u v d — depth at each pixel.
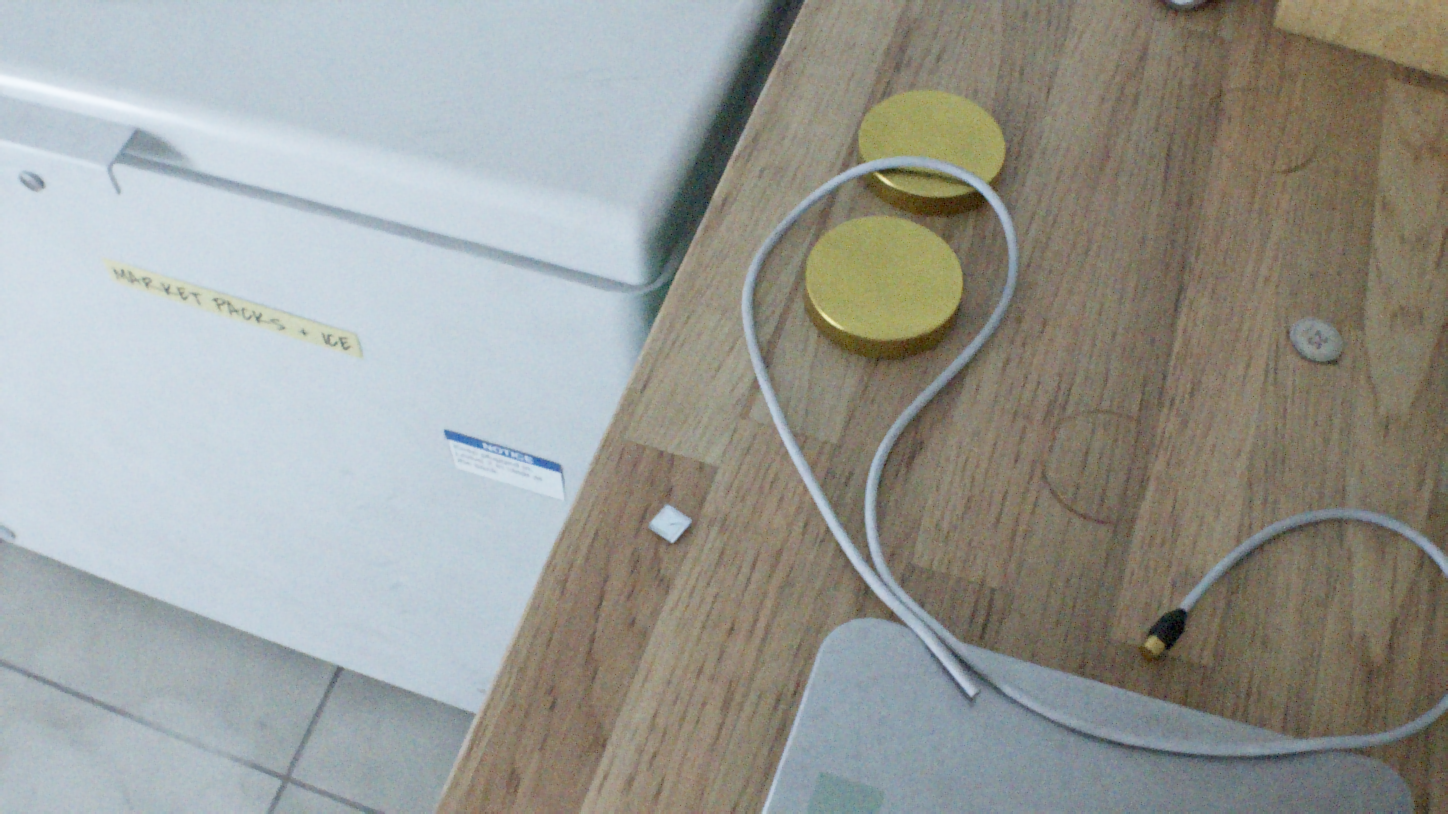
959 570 0.602
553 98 0.826
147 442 1.222
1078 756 0.538
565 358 0.904
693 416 0.641
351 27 0.859
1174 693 0.572
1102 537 0.610
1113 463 0.629
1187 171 0.719
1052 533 0.611
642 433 0.636
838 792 0.531
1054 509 0.617
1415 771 0.553
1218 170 0.719
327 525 1.230
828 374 0.653
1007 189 0.711
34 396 1.230
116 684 1.547
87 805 1.472
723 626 0.589
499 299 0.876
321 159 0.815
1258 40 0.771
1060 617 0.590
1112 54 0.762
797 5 0.962
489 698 0.572
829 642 0.563
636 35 0.853
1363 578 0.599
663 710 0.570
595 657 0.581
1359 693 0.571
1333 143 0.731
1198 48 0.766
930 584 0.598
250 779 1.493
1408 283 0.683
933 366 0.655
